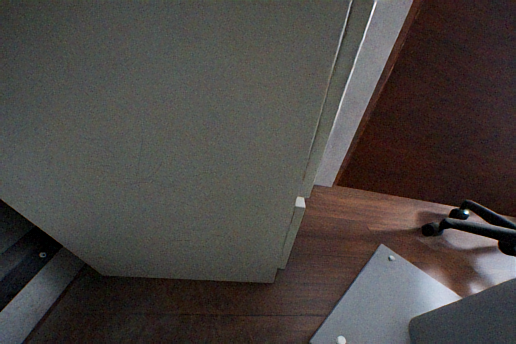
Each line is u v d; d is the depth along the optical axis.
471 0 0.422
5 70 0.130
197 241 0.295
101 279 0.363
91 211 0.236
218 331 0.346
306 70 0.138
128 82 0.138
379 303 0.441
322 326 0.376
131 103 0.149
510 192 0.864
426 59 0.499
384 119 0.612
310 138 0.177
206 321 0.353
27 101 0.144
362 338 0.377
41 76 0.133
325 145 0.185
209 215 0.251
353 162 0.731
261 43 0.126
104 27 0.117
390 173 0.773
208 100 0.149
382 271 0.512
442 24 0.450
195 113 0.156
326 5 0.114
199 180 0.207
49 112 0.151
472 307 0.296
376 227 0.672
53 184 0.203
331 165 0.717
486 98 0.571
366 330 0.390
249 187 0.218
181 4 0.111
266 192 0.225
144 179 0.203
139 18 0.115
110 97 0.145
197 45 0.125
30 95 0.142
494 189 0.849
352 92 0.535
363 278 0.481
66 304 0.324
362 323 0.399
